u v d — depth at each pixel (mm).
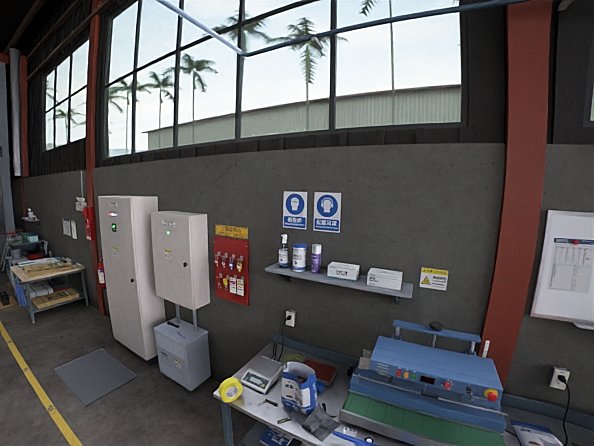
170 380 2559
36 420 1821
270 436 1764
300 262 1778
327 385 1600
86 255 3927
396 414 1255
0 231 5868
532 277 1259
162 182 2675
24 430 1728
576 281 1139
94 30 3204
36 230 5496
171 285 2431
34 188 5278
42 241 4731
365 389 1411
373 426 1212
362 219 1705
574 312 1151
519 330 1307
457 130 1409
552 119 1162
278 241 2040
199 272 2352
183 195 2527
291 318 2007
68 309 3855
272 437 1756
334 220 1797
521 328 1301
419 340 1598
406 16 1321
